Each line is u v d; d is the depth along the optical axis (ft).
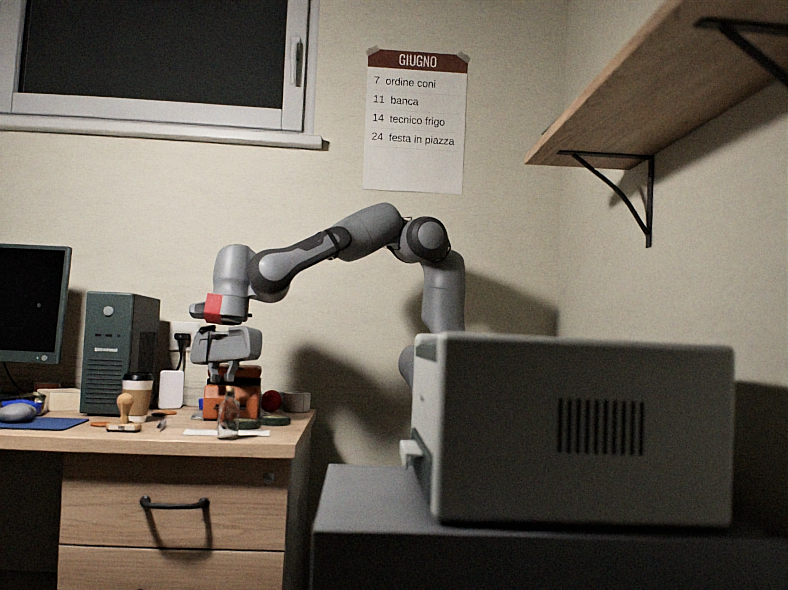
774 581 3.080
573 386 3.140
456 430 3.094
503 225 7.195
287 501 4.653
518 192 7.221
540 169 7.249
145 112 7.164
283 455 4.566
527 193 7.228
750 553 3.078
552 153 4.990
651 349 3.174
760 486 3.474
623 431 3.145
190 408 6.420
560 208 7.219
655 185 4.907
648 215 4.966
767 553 3.083
